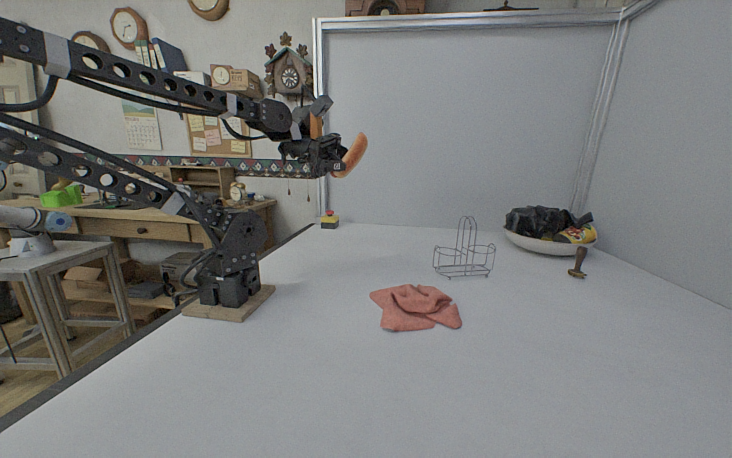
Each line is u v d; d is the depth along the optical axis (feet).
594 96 3.347
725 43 2.077
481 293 2.054
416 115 3.694
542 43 3.273
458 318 1.668
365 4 4.070
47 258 3.571
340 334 1.517
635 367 1.338
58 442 0.908
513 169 3.709
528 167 3.675
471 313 1.774
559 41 3.244
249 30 5.113
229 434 0.952
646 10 2.816
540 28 3.236
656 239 2.536
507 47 3.334
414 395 1.136
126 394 1.097
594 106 3.338
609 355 1.418
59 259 3.557
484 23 3.193
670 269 2.386
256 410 1.046
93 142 6.145
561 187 3.686
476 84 3.491
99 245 4.133
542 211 3.046
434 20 3.279
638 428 1.023
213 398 1.091
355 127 3.850
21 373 3.993
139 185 1.245
